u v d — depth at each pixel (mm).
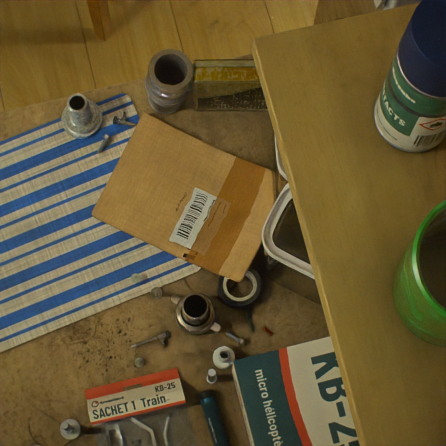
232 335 1459
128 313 1472
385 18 815
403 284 716
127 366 1456
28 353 1458
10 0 2502
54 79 2459
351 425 1342
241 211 1491
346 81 803
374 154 791
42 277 1479
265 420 1342
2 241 1490
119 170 1508
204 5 2502
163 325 1468
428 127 741
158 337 1456
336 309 766
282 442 1336
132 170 1509
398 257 774
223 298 1458
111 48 2476
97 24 2406
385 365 757
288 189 1341
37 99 2448
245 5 2503
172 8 2500
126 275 1481
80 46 2477
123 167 1509
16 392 1446
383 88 755
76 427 1432
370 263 773
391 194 784
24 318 1467
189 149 1518
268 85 802
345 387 765
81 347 1461
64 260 1485
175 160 1514
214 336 1466
